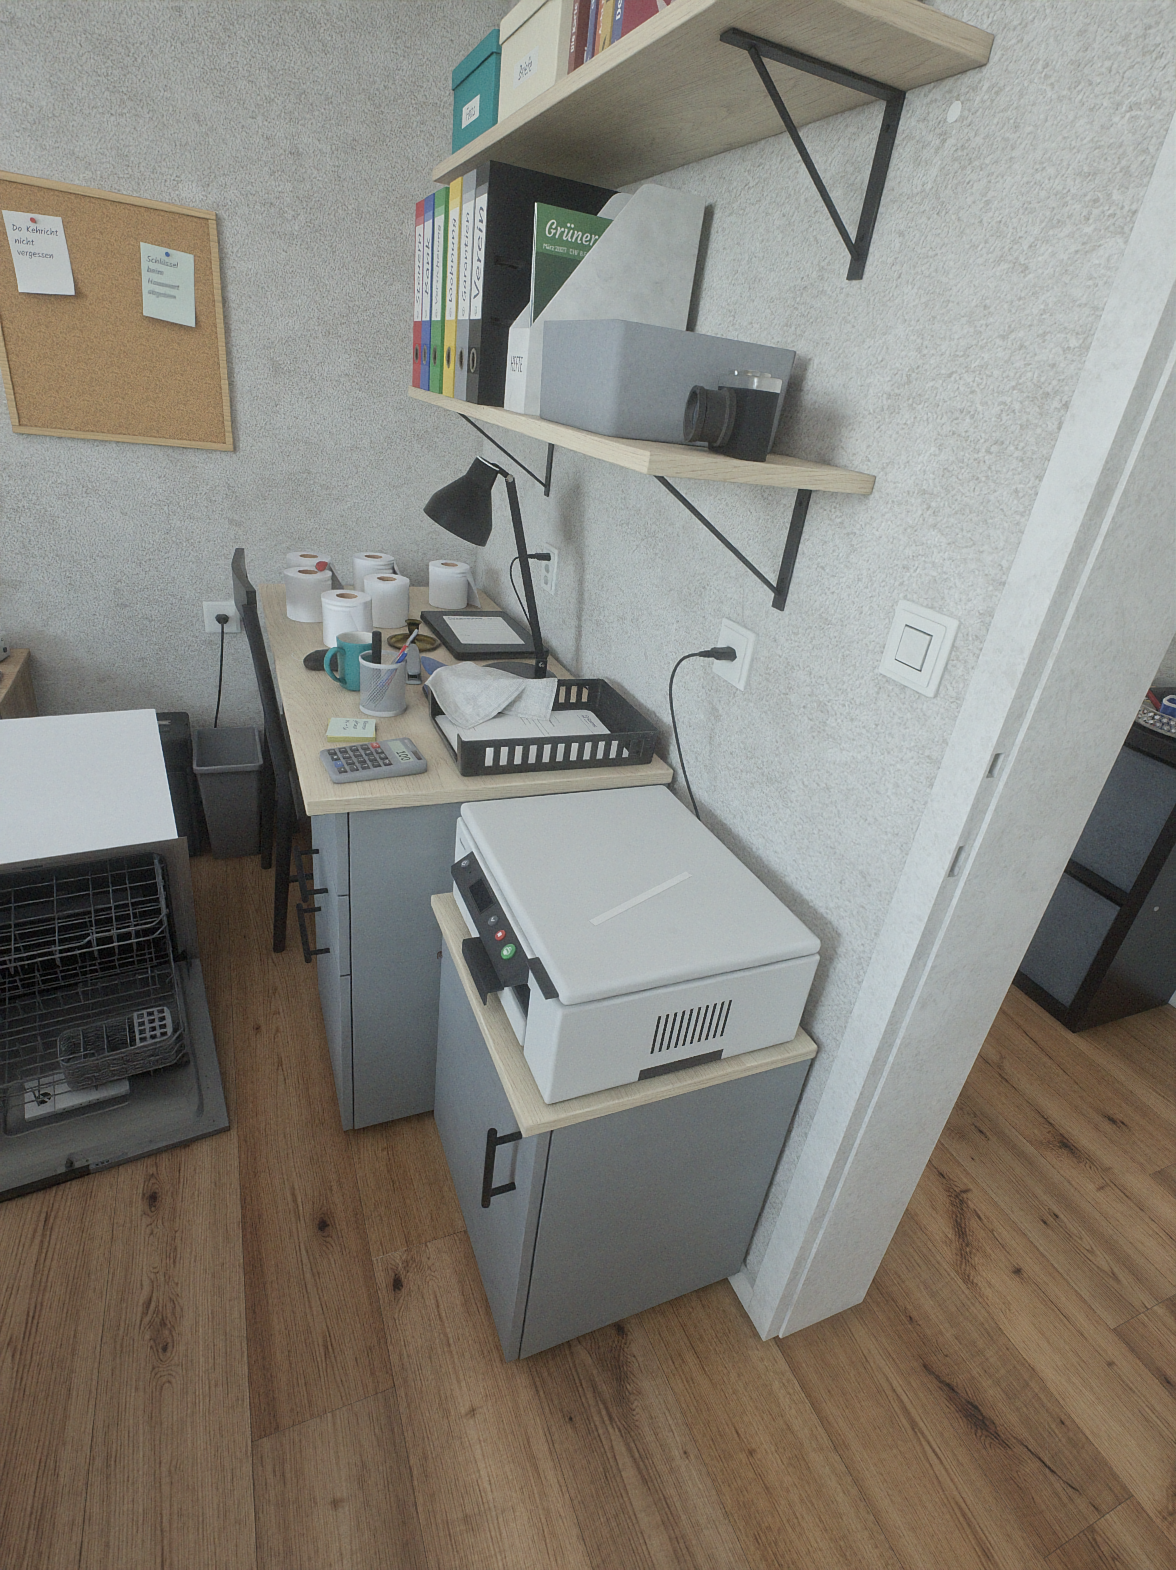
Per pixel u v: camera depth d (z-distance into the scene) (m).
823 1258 1.182
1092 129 0.667
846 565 0.969
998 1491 1.114
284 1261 1.270
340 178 1.837
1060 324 0.705
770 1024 1.020
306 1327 1.189
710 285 1.182
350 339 1.990
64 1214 1.293
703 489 1.241
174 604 2.107
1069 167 0.687
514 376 1.189
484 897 1.038
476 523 1.449
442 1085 1.392
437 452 2.194
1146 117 0.629
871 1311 1.317
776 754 1.125
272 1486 1.020
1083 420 0.681
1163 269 0.615
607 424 0.926
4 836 1.375
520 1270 1.036
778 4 0.691
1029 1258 1.438
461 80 1.431
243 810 2.165
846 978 1.028
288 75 1.721
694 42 0.788
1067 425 0.694
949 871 0.873
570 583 1.746
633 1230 1.101
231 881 2.132
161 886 1.433
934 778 0.872
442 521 1.435
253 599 1.533
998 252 0.754
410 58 1.788
